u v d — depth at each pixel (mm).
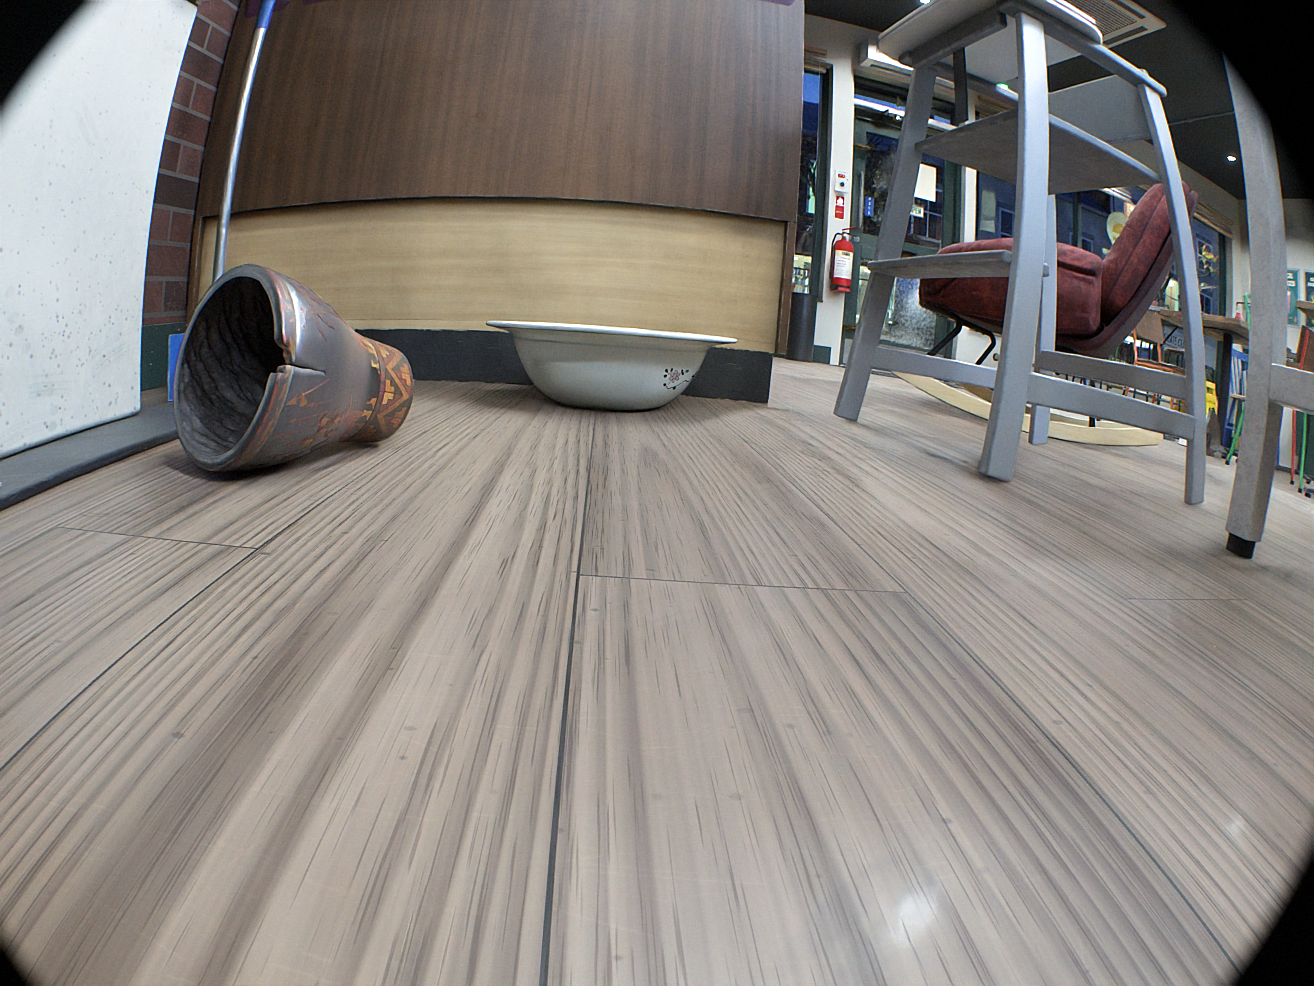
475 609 307
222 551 340
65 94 395
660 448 741
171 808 148
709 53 1113
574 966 127
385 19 1055
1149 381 885
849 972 125
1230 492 1121
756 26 1094
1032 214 695
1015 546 485
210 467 478
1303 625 333
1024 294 714
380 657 254
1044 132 675
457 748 204
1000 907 140
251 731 192
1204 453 804
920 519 539
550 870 157
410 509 449
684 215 1229
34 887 98
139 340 694
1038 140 676
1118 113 775
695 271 1260
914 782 199
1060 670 278
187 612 264
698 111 1150
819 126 4606
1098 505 702
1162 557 495
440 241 1225
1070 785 190
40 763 143
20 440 483
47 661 197
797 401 1472
